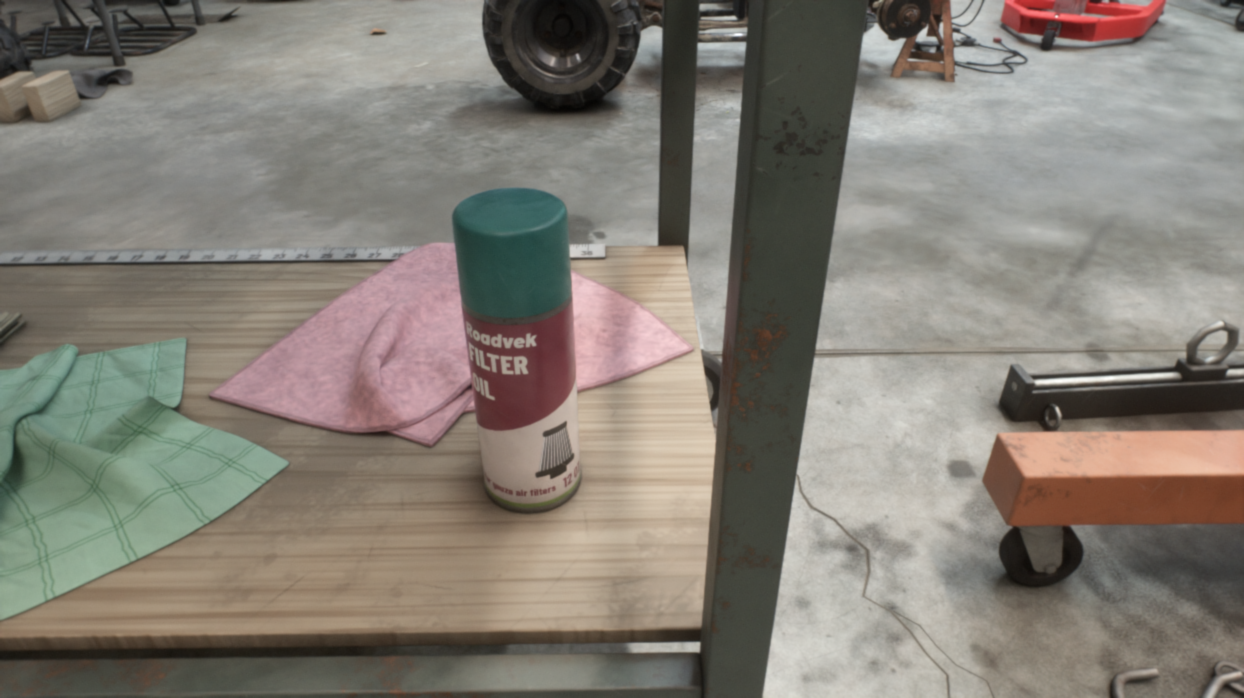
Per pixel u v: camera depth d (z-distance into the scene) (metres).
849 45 0.251
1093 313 1.216
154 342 0.704
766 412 0.330
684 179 0.821
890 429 0.988
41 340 0.707
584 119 2.006
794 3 0.244
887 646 0.730
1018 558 0.759
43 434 0.554
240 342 0.703
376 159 1.776
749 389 0.323
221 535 0.514
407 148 1.834
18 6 3.252
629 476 0.558
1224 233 1.447
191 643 0.457
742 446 0.340
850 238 1.435
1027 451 0.708
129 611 0.465
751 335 0.309
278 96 2.182
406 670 0.448
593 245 0.854
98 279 0.801
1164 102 2.108
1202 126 1.944
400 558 0.497
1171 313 1.215
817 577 0.796
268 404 0.625
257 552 0.502
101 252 0.844
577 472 0.541
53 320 0.735
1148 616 0.756
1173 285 1.287
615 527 0.518
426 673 0.447
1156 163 1.739
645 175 1.691
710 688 0.432
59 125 1.982
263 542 0.509
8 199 1.597
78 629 0.455
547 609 0.465
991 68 2.398
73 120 2.014
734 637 0.409
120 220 1.511
